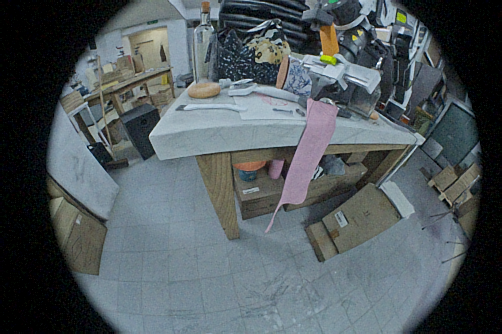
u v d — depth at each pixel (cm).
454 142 187.1
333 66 17.7
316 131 23.4
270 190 76.6
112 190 74.9
